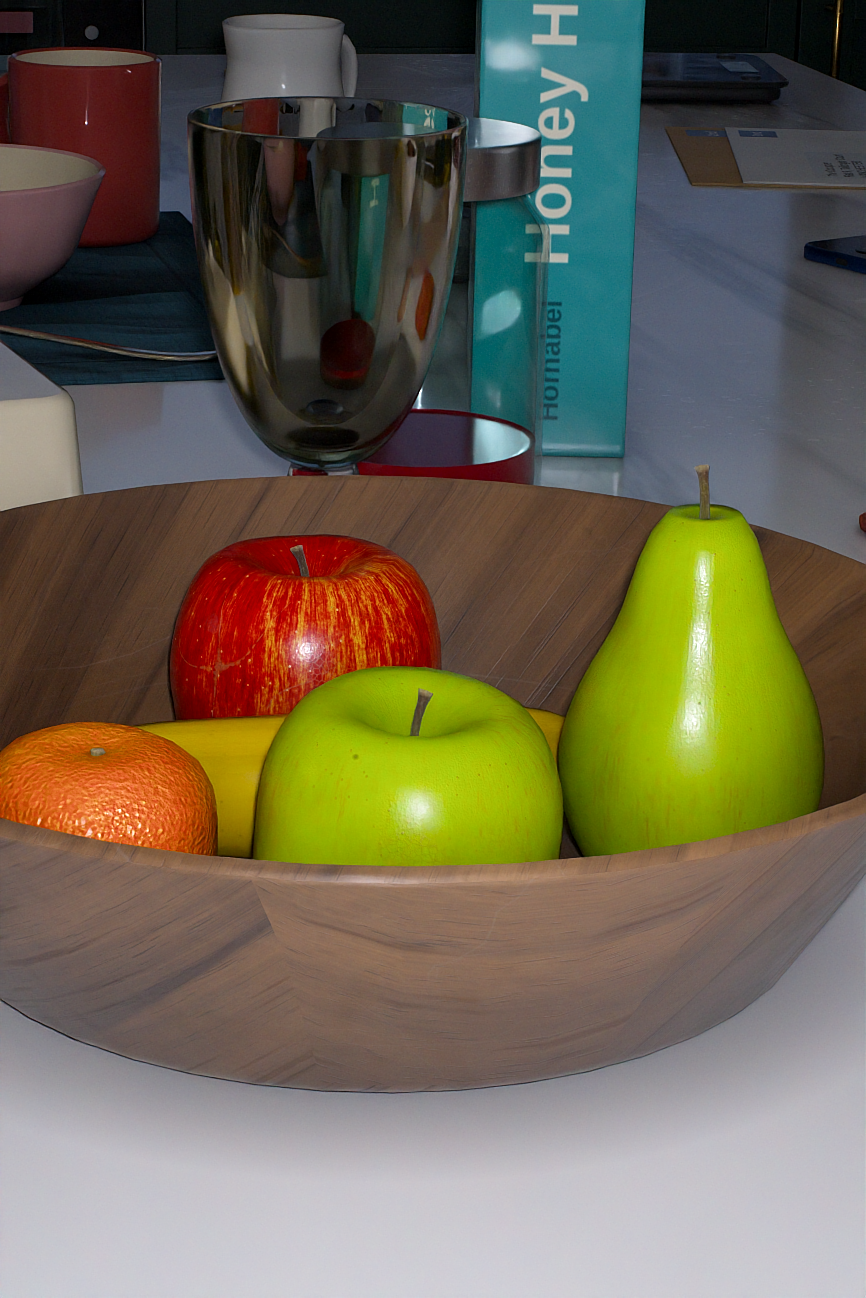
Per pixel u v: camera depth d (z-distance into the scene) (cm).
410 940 59.7
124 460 115.5
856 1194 61.3
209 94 211.8
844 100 216.4
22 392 98.3
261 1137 63.1
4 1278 57.4
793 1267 58.5
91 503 83.5
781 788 70.5
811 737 71.2
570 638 83.8
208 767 73.1
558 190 114.1
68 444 98.3
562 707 83.3
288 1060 63.5
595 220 114.5
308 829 66.5
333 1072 63.7
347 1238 59.1
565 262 115.0
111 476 113.3
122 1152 62.3
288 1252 58.6
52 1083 65.2
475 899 58.8
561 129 113.3
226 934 60.1
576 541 84.6
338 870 58.3
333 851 66.2
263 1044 63.1
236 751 73.2
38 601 81.4
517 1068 64.2
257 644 76.4
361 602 76.8
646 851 59.5
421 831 65.5
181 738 73.9
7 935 63.8
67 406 98.1
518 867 58.6
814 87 222.7
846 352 136.8
